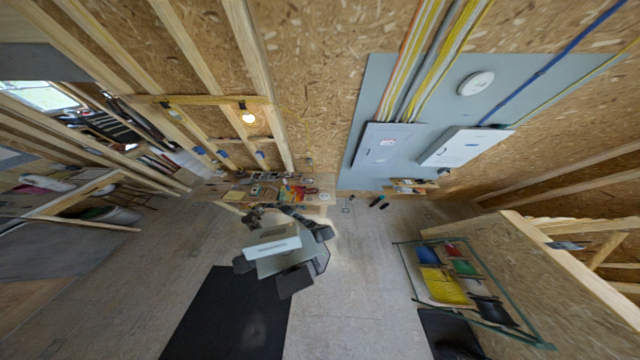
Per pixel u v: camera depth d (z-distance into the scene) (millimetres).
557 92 732
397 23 547
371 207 2066
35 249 1125
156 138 2915
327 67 685
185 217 1935
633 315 574
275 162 1545
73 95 3026
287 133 1074
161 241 1672
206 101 860
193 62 694
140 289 1314
